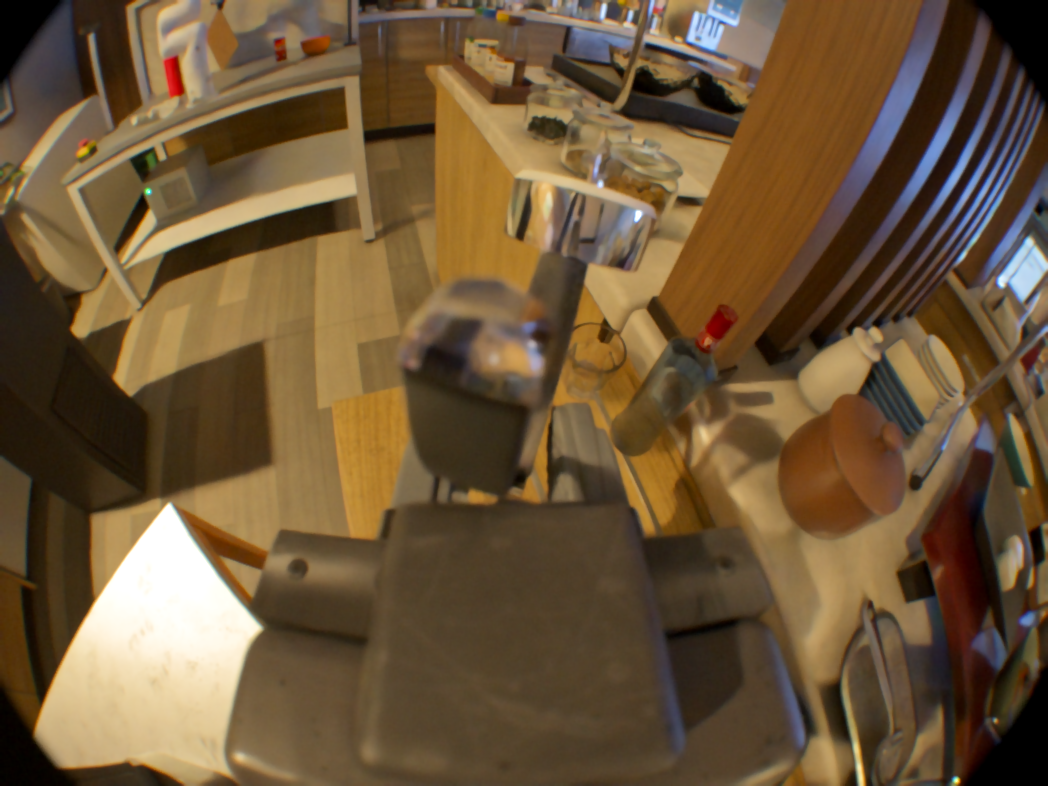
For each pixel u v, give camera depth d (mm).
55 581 537
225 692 190
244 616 233
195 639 208
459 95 701
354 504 270
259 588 54
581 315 437
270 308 1301
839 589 216
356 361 1222
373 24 1454
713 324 208
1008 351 554
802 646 192
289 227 1581
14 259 301
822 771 131
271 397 1107
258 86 810
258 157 1557
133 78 1155
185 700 171
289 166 1493
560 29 1785
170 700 165
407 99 1958
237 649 216
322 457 1032
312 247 1511
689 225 454
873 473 179
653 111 683
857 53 91
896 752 105
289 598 54
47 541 595
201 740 153
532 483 298
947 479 289
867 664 175
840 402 214
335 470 1017
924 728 115
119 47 853
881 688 159
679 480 313
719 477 270
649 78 656
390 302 1377
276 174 1447
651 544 67
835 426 201
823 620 202
